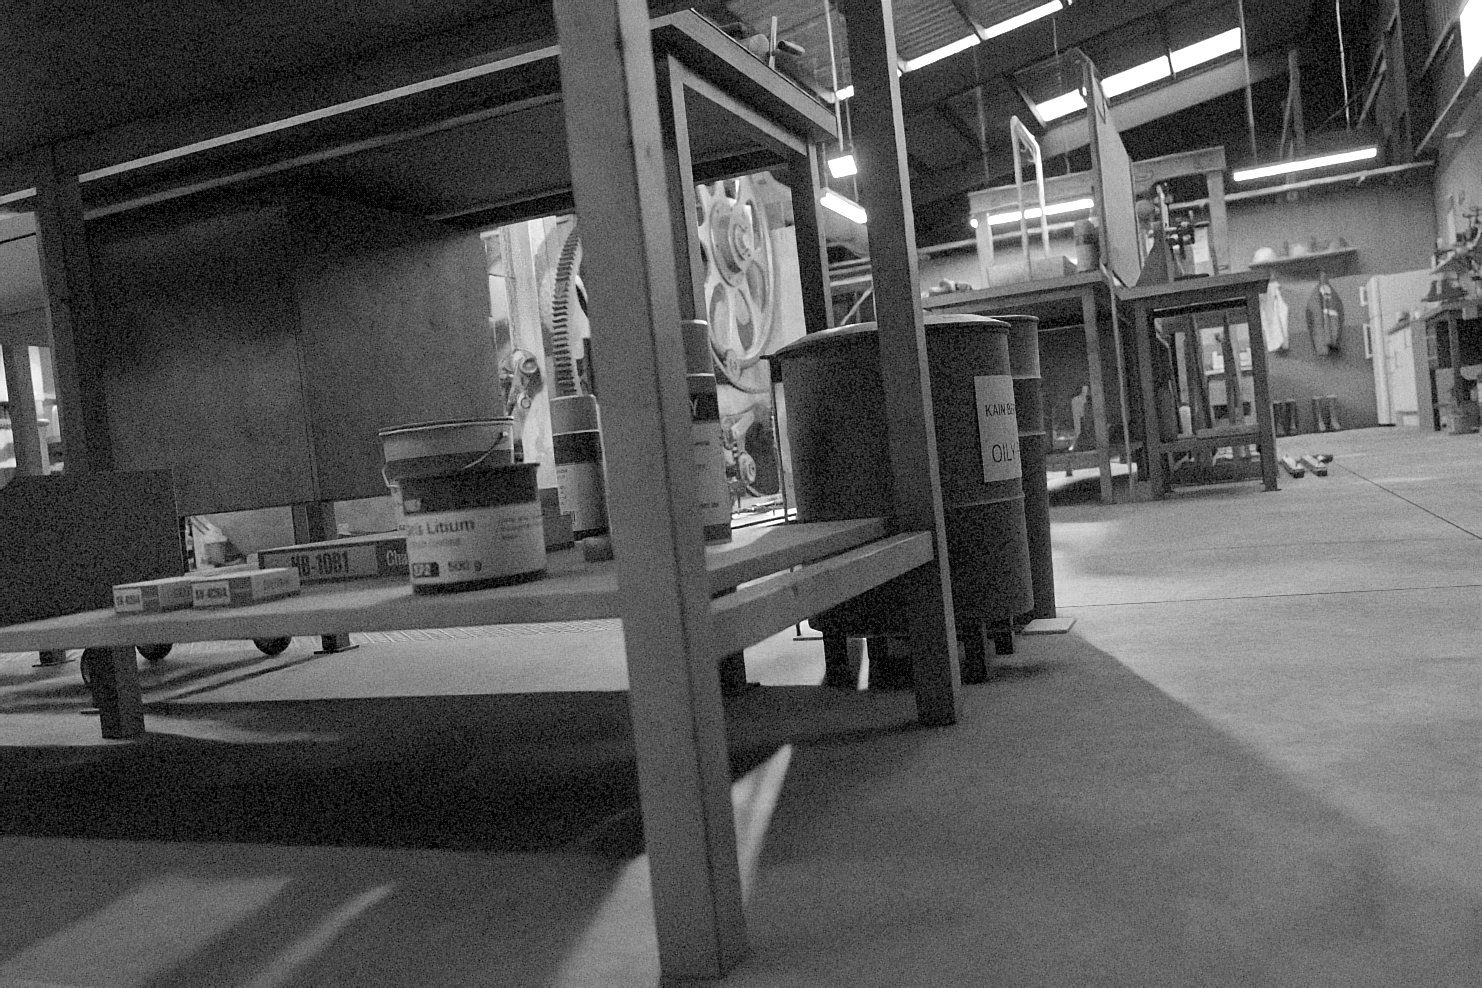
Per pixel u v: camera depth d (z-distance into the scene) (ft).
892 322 4.014
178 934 2.773
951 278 44.952
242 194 6.556
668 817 2.226
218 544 18.042
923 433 3.998
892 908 2.467
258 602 3.061
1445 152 40.944
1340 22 57.826
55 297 5.497
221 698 6.427
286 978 2.440
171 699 6.590
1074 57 15.790
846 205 32.295
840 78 49.879
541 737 4.534
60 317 5.493
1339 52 57.896
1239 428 14.252
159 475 3.873
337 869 3.143
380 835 3.424
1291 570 6.956
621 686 5.466
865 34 3.986
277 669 7.395
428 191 6.915
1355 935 2.113
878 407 4.633
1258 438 14.012
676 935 2.236
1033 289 14.744
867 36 3.984
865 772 3.542
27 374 9.090
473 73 5.107
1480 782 2.861
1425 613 5.139
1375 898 2.260
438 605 2.573
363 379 6.288
